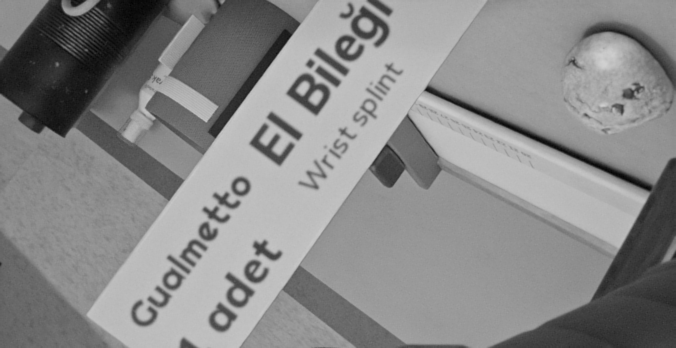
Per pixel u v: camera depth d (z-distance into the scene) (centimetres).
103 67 81.2
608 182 46.3
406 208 74.7
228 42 63.6
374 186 77.5
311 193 21.7
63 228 95.2
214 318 21.2
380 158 61.3
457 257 70.2
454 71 50.1
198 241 21.5
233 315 21.2
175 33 101.6
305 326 74.2
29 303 92.2
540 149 49.4
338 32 22.2
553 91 42.7
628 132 41.1
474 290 68.1
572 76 33.3
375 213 76.0
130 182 93.4
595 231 56.4
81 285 89.7
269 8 63.6
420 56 22.2
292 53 22.1
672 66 32.5
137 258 21.4
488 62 45.1
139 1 80.7
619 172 46.9
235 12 64.7
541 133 49.7
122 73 102.9
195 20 67.1
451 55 47.9
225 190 21.6
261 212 21.6
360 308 72.3
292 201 21.7
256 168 21.7
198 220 21.5
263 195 21.7
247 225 21.5
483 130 52.4
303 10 59.9
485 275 68.3
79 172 98.3
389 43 22.3
